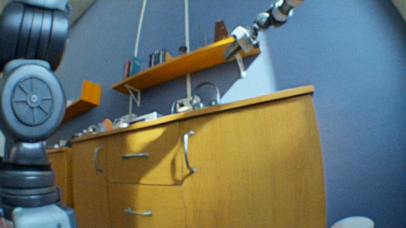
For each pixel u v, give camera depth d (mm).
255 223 481
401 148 562
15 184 80
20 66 92
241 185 527
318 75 852
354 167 681
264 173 506
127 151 764
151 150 703
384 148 617
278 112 525
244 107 576
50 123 117
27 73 98
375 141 650
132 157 743
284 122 512
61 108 128
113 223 729
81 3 2702
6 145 4216
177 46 1330
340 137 746
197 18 1312
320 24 885
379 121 654
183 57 1025
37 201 92
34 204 89
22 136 91
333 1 859
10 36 80
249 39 669
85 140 965
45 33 112
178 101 1154
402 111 587
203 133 620
